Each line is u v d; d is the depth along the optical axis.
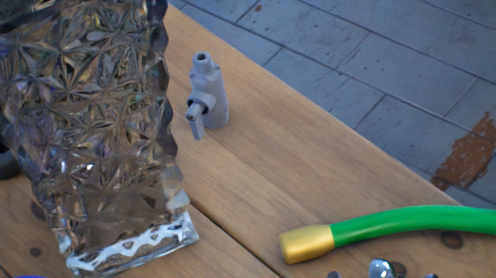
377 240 0.898
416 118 2.005
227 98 1.006
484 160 1.933
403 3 2.177
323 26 2.167
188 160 0.970
